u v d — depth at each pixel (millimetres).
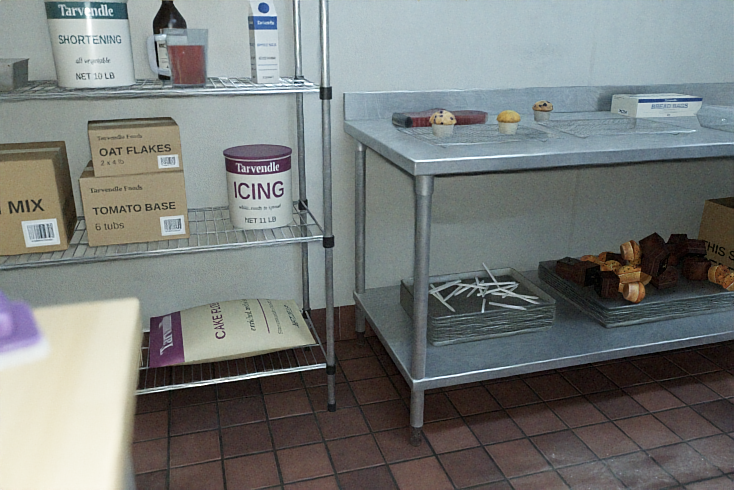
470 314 1968
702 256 2378
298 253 2353
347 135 2257
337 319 2489
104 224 1740
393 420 2006
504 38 2305
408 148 1690
